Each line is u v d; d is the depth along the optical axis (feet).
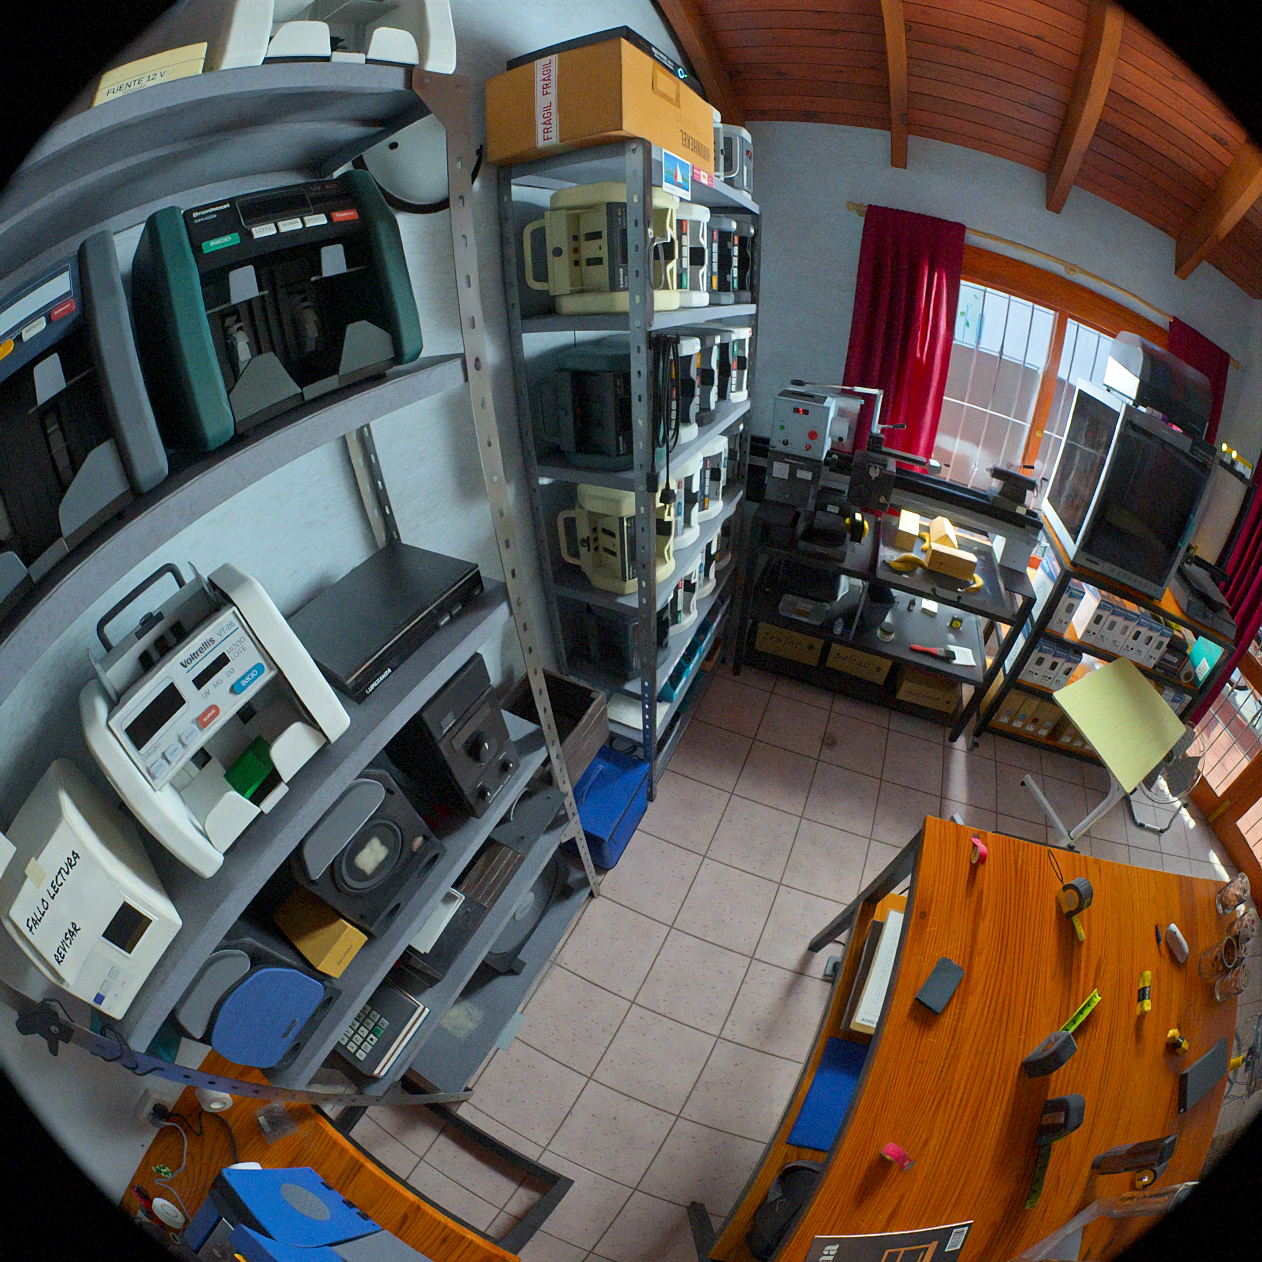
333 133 0.879
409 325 1.323
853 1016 2.444
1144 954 1.416
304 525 2.100
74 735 0.989
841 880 5.058
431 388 1.467
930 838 2.471
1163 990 1.136
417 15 0.511
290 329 1.188
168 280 0.562
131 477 0.672
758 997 4.081
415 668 1.920
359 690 1.721
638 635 4.569
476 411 1.695
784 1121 2.028
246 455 0.938
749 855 5.421
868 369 6.045
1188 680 3.762
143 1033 0.541
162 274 0.540
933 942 1.975
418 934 2.394
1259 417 2.245
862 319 5.411
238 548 1.762
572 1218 2.108
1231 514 3.408
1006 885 2.132
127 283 0.713
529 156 1.964
